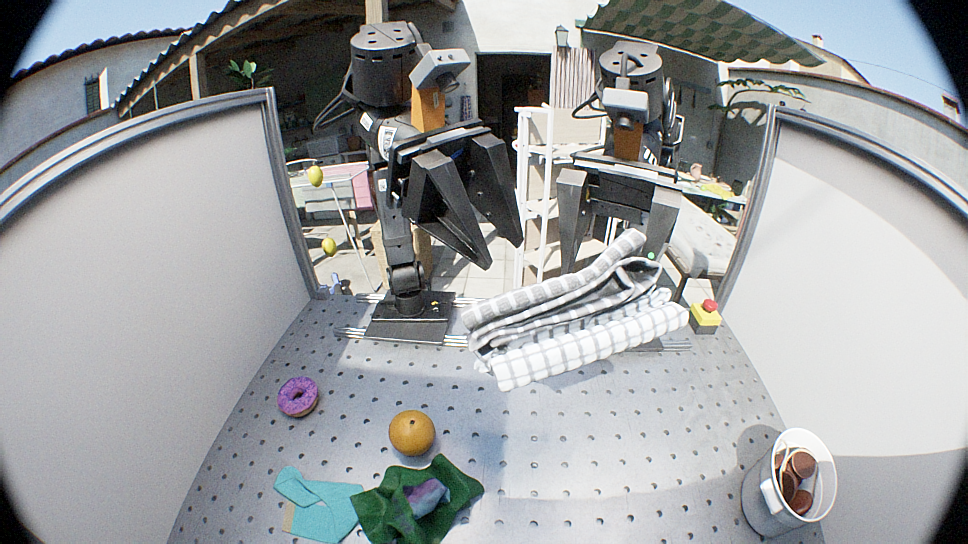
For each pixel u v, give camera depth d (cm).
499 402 55.4
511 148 768.4
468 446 48.0
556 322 18.6
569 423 50.8
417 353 66.1
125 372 24.5
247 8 92.2
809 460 26.4
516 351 17.9
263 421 48.9
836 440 24.6
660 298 19.7
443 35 281.1
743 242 59.2
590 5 240.1
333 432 49.0
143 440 25.3
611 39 262.1
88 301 18.1
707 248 119.2
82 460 11.2
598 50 273.5
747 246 59.5
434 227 26.6
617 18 194.3
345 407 53.8
